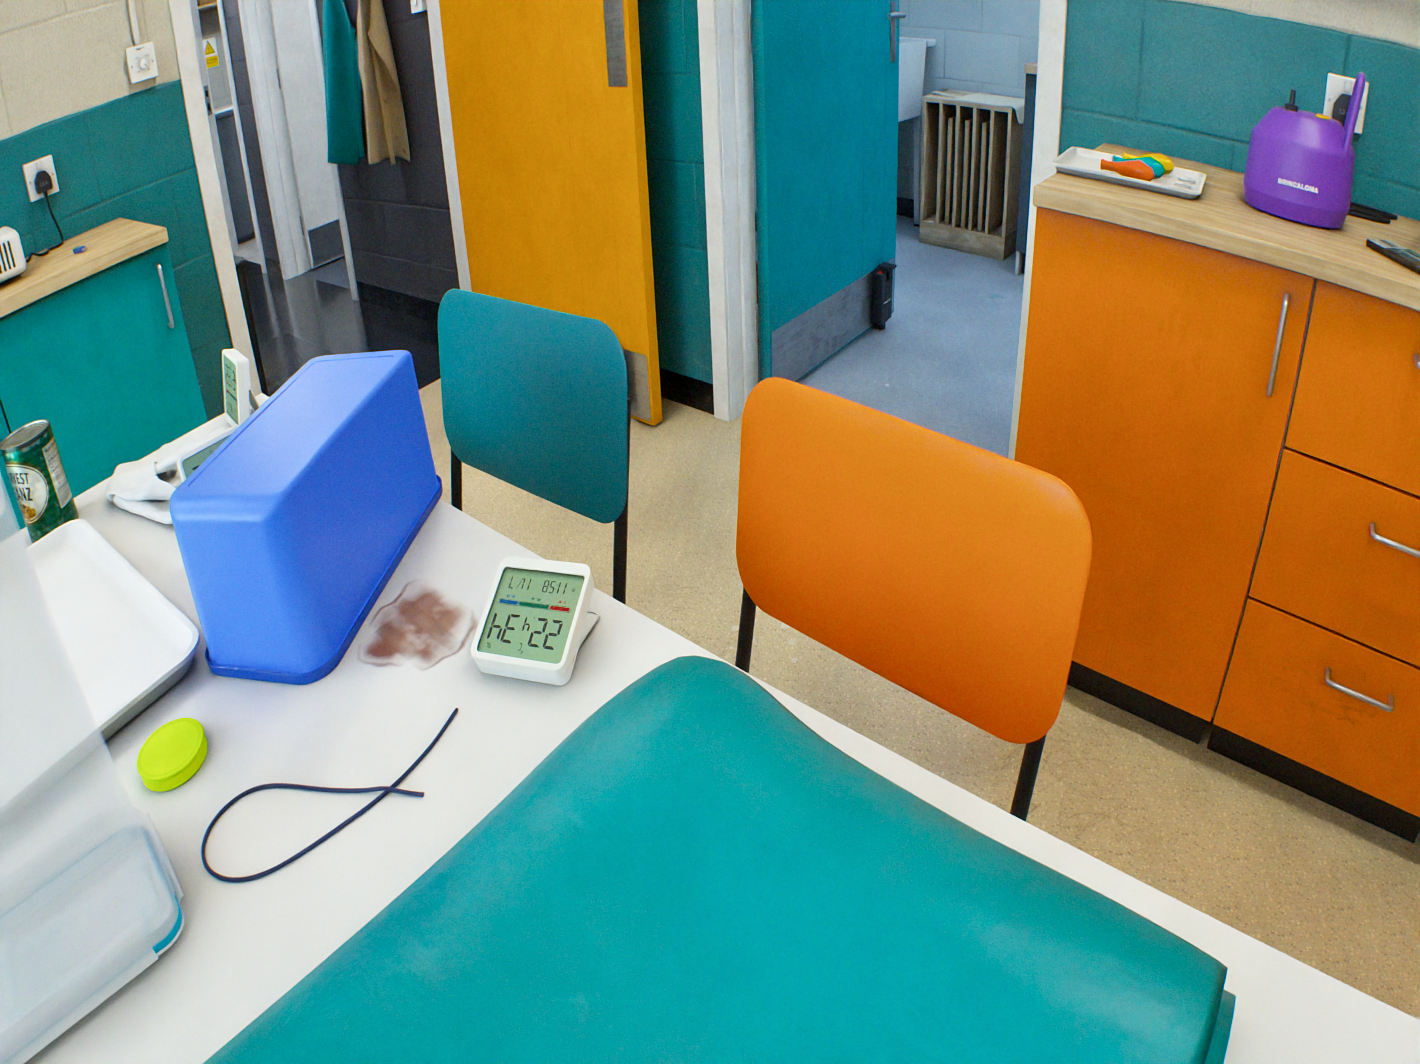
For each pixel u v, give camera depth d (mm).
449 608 722
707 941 439
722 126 2372
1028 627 691
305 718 620
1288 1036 371
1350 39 1271
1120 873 471
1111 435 1410
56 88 1784
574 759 521
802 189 2699
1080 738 1606
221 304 2368
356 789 559
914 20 4264
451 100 2845
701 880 460
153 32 1962
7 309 1464
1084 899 410
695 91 2386
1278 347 1124
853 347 3216
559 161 2599
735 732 518
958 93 4133
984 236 4074
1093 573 1527
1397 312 1006
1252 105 1452
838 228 2945
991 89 4137
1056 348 1425
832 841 454
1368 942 1149
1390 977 1091
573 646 643
